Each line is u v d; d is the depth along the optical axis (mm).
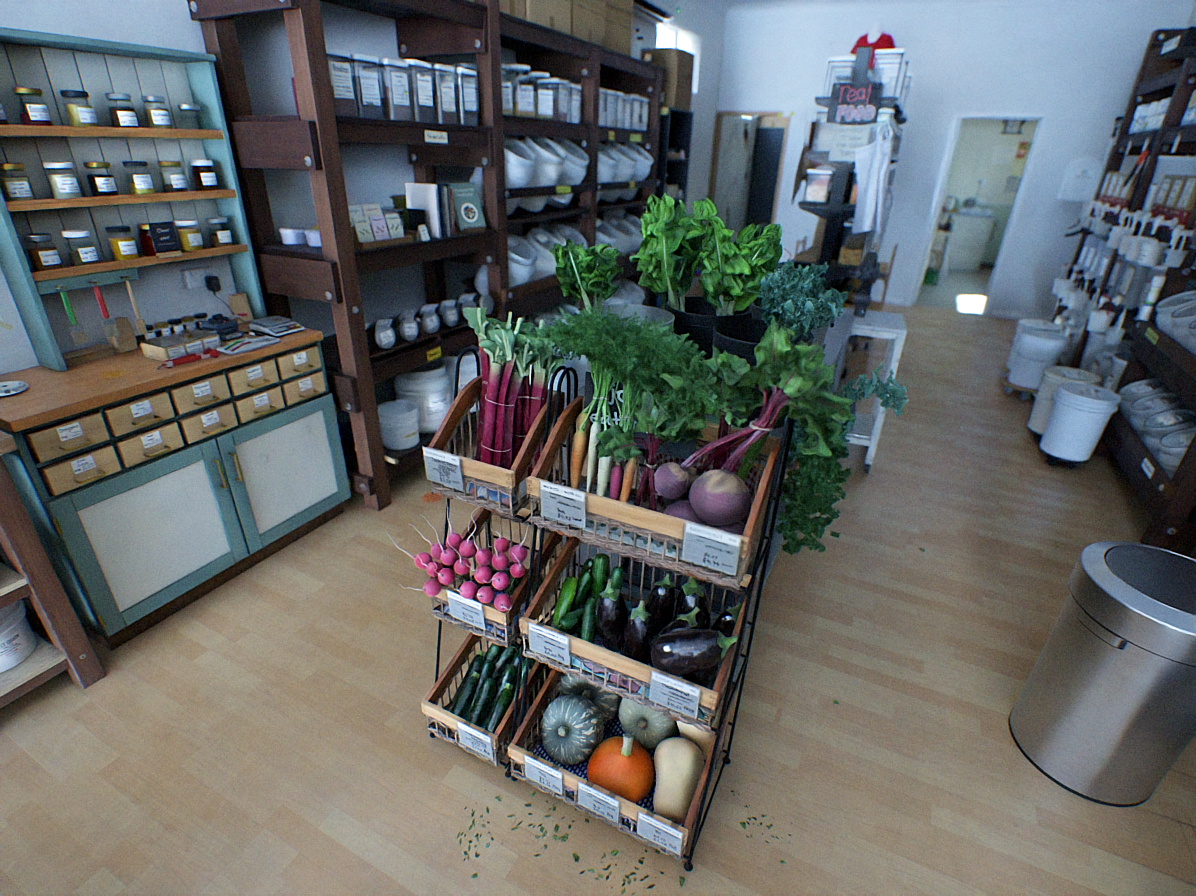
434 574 1542
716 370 1187
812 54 6844
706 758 1640
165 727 1805
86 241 2077
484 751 1630
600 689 1704
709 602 1541
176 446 2061
